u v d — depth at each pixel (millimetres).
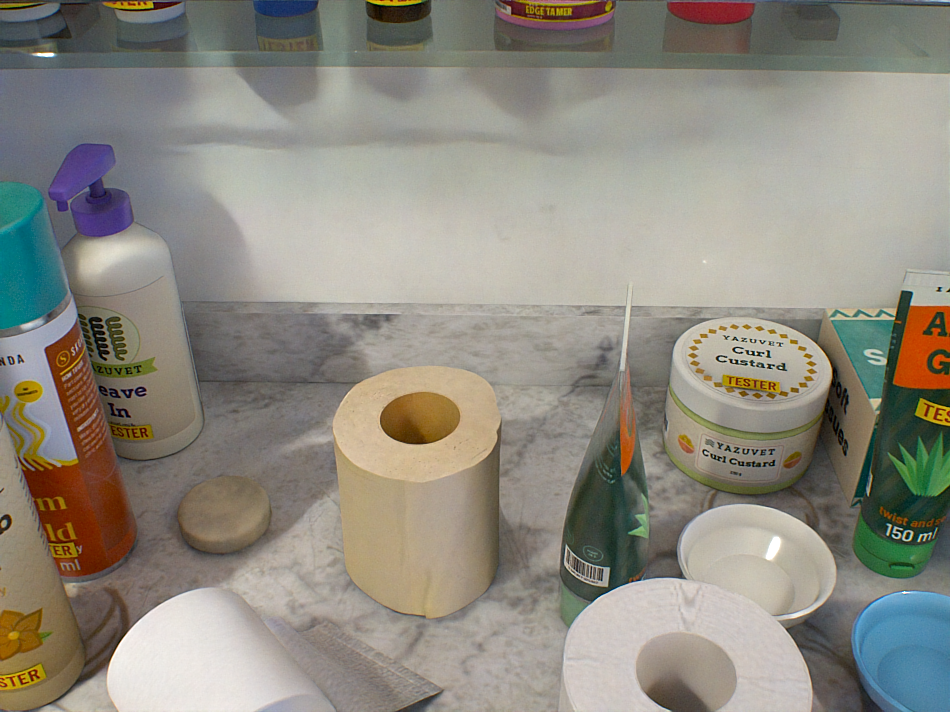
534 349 711
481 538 547
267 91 623
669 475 653
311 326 705
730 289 697
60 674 510
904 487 544
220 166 653
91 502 556
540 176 652
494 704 515
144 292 599
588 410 707
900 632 537
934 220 661
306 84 620
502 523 619
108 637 550
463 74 614
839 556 595
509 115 628
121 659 461
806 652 540
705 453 629
